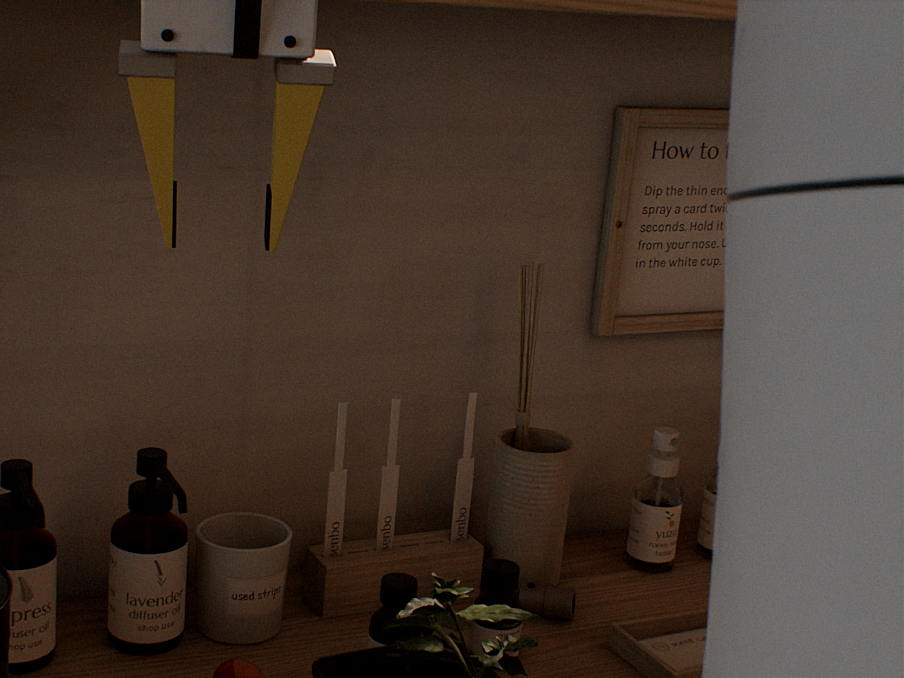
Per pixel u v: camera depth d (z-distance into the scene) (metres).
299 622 1.046
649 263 1.189
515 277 1.145
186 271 1.025
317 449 1.112
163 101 0.761
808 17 0.168
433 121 1.075
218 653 0.995
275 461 1.099
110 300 1.007
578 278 1.171
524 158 1.118
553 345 1.179
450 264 1.116
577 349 1.190
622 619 1.093
